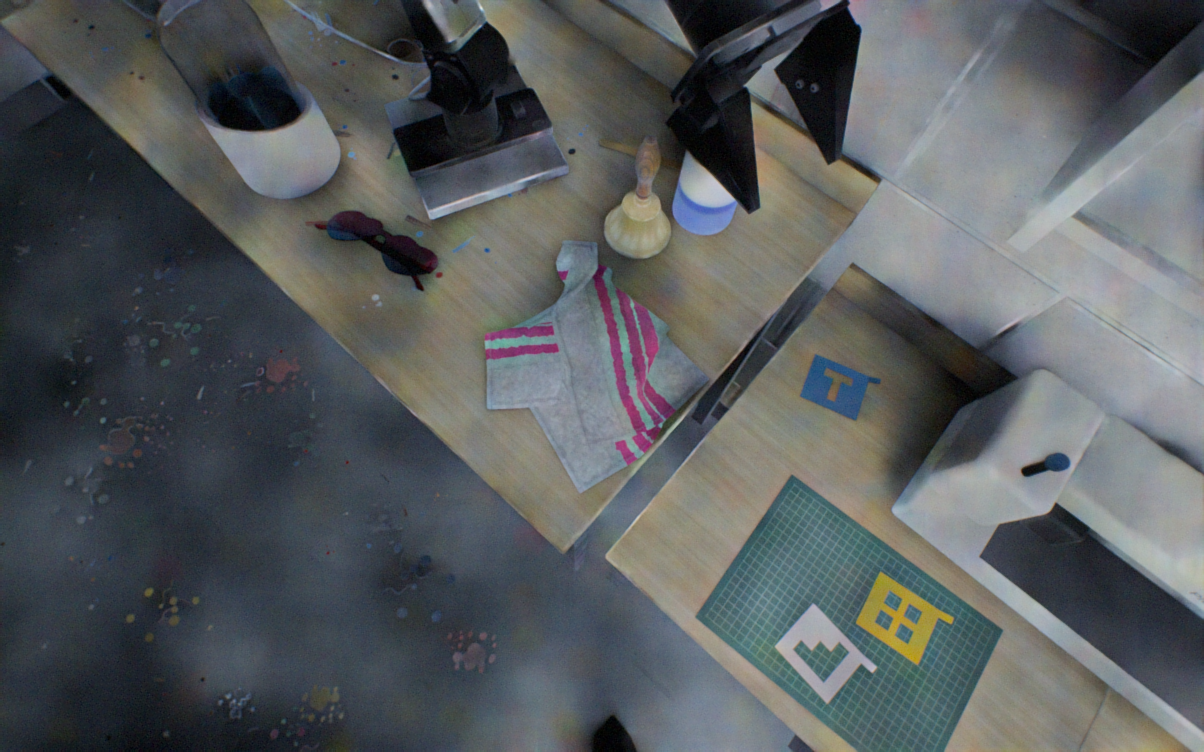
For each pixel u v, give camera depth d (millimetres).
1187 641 698
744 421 830
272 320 1678
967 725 703
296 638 1389
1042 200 485
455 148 764
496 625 1413
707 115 420
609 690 1371
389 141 799
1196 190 459
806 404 842
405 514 1497
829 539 774
